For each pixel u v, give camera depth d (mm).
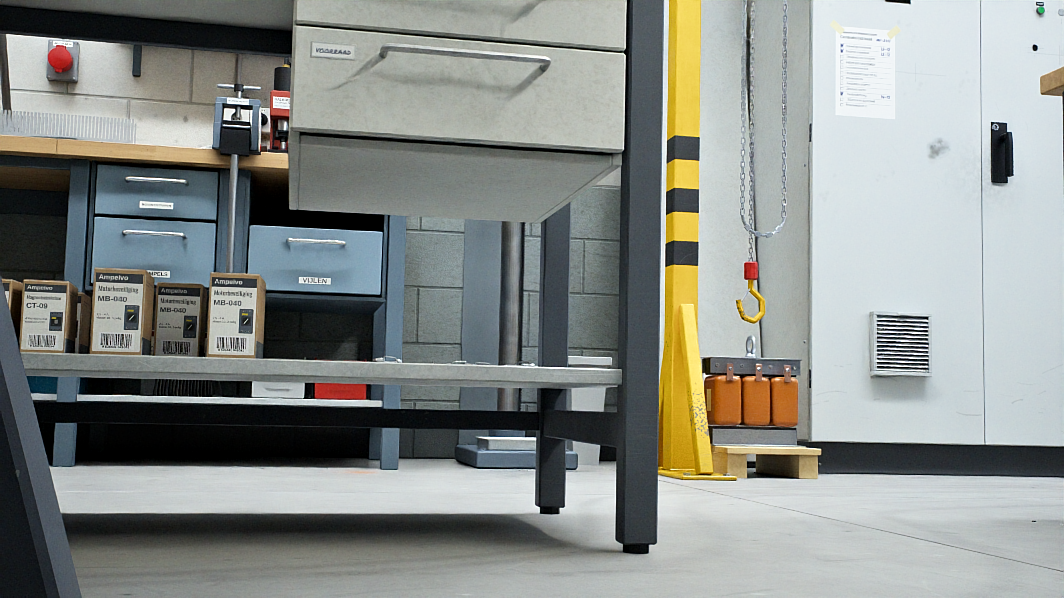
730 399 3507
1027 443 3871
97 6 2021
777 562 1543
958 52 3943
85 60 3985
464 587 1271
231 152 3307
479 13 1608
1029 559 1653
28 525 389
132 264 3302
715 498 2606
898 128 3876
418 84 1583
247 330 1571
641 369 1616
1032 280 3925
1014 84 3974
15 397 402
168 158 3311
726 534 1868
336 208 2073
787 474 3501
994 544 1831
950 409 3827
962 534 1969
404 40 1584
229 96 4070
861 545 1765
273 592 1213
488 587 1275
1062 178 3980
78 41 3986
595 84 1633
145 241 3314
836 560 1580
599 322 4263
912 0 3925
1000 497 2880
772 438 3550
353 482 2846
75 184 3294
